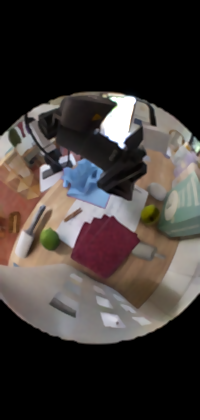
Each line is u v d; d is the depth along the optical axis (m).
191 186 0.132
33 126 0.096
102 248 0.222
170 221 0.203
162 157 0.407
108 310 0.068
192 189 0.126
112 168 0.106
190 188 0.137
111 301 0.105
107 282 0.223
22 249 0.199
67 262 0.238
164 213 0.259
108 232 0.232
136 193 0.304
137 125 1.049
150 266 0.235
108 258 0.211
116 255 0.212
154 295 0.181
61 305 0.179
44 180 0.388
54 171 0.381
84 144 0.089
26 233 0.215
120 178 0.125
